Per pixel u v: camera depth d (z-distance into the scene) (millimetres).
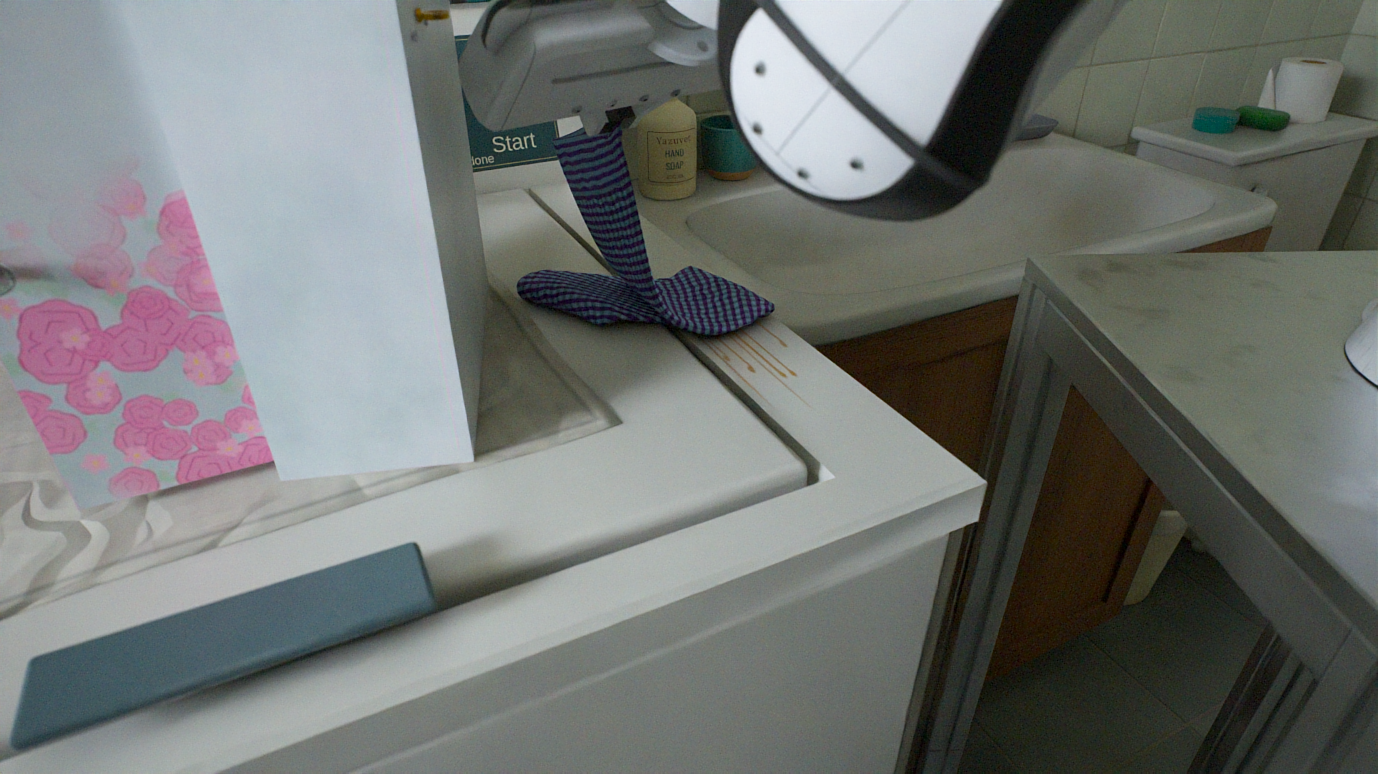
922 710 899
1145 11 1359
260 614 310
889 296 775
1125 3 281
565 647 333
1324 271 592
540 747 357
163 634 302
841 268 1134
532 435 436
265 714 298
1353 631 330
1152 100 1473
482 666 319
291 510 385
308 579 326
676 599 351
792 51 221
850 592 408
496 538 369
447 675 314
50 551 362
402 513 384
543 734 353
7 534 371
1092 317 530
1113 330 515
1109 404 513
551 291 553
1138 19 1360
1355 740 338
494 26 345
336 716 299
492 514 383
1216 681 1391
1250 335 509
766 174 1094
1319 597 349
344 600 316
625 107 484
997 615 772
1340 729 341
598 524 377
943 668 828
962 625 778
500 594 348
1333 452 404
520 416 451
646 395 471
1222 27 1464
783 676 418
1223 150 1341
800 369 506
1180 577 1599
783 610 390
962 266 1170
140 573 351
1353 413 434
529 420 448
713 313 550
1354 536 353
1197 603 1541
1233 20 1469
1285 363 479
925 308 779
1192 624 1498
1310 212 1527
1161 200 1107
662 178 987
